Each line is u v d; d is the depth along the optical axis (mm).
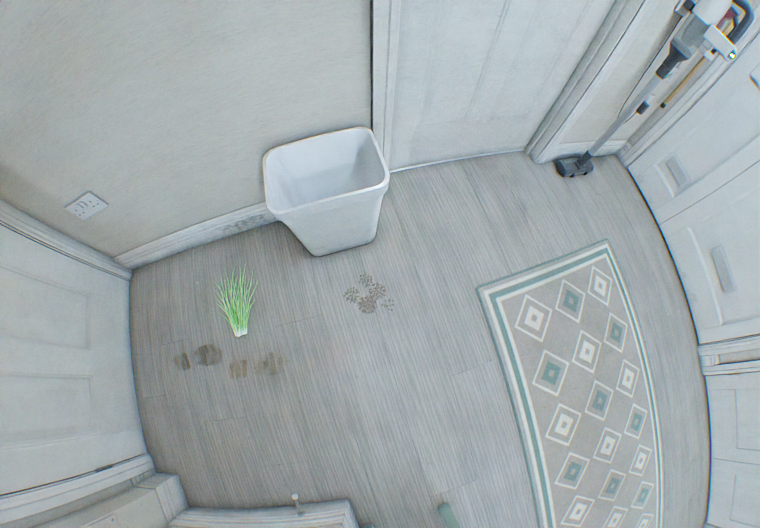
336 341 855
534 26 510
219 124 533
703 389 687
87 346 604
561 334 841
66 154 366
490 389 795
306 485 692
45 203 428
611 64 531
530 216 1004
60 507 229
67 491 279
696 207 725
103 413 567
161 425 731
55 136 311
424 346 848
